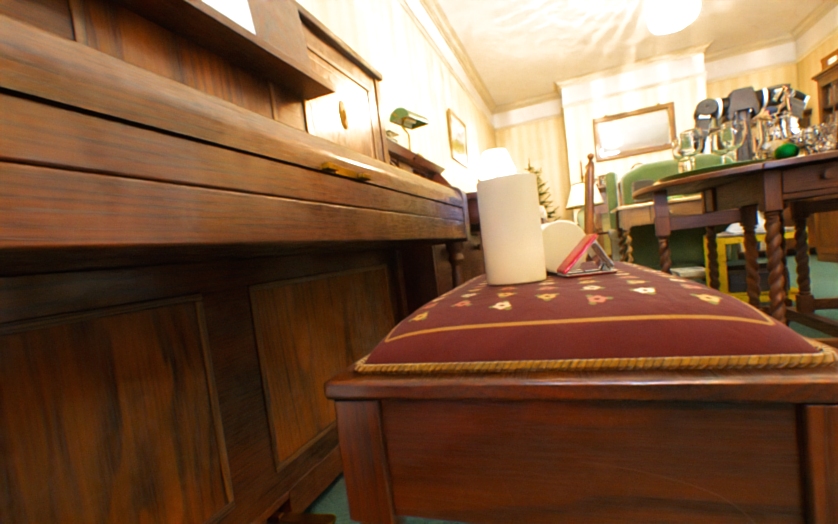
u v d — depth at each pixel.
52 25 0.470
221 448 0.646
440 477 0.306
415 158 1.829
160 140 0.317
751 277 1.394
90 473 0.478
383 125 1.317
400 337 0.337
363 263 1.151
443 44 3.556
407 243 1.028
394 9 2.499
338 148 0.583
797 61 4.503
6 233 0.225
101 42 0.518
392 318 1.287
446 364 0.302
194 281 0.634
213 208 0.358
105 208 0.274
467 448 0.296
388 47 2.350
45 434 0.442
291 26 0.843
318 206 0.510
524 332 0.297
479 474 0.295
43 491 0.436
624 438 0.261
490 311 0.331
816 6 3.962
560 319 0.297
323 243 0.542
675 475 0.253
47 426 0.444
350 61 1.153
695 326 0.261
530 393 0.265
